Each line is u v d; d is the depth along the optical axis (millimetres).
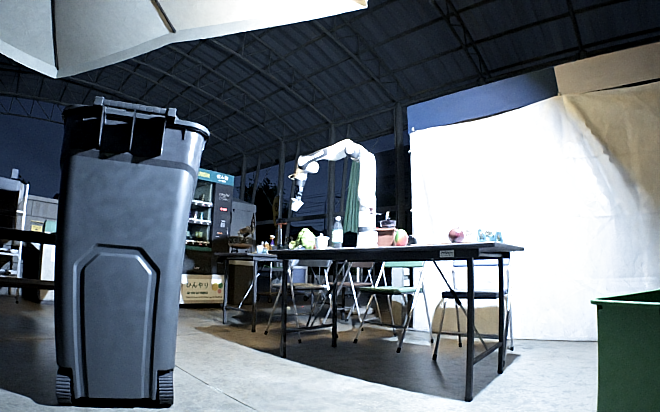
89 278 1174
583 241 2409
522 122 2874
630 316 653
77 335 1114
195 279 4366
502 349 1779
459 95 3330
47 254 3246
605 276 2248
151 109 1291
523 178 2811
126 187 1307
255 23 2332
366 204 2295
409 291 2601
